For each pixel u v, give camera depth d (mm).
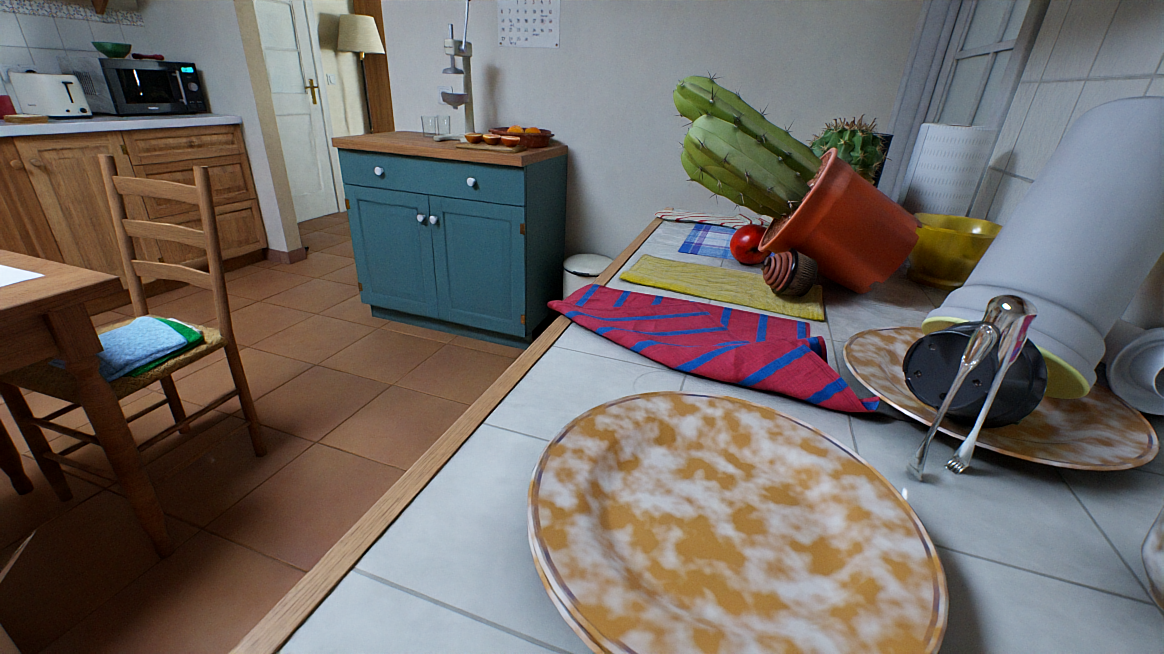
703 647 230
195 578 1250
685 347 526
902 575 270
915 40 1716
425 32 2381
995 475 389
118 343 1289
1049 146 785
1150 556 289
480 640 257
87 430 1729
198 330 1433
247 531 1384
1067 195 439
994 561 316
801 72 1945
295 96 3939
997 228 770
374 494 1526
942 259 744
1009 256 451
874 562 279
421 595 278
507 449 391
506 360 2293
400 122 2613
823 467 347
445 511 332
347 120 4462
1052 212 442
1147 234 411
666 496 331
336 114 4337
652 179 2296
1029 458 375
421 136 2386
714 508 324
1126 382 473
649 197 2333
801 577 281
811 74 1937
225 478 1557
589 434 364
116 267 2508
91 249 2399
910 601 255
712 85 715
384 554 300
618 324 598
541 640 258
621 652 223
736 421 390
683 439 382
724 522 314
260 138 2965
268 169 3039
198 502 1467
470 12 2274
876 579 268
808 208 655
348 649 250
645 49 2095
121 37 2834
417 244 2291
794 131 2031
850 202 652
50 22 2552
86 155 2318
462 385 2090
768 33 1931
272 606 1194
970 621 279
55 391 1190
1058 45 815
